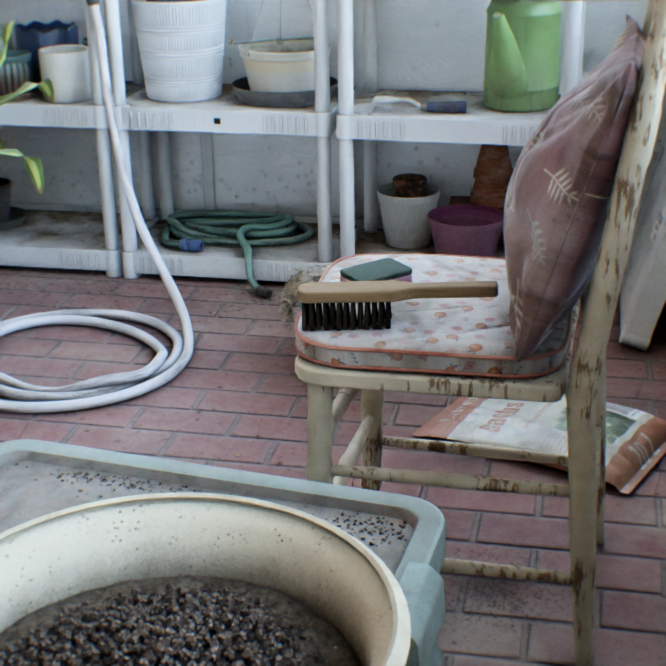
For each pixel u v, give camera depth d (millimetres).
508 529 2209
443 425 2544
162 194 3693
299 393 2751
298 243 3489
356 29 3517
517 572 1802
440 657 1358
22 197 3918
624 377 2805
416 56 3511
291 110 3218
